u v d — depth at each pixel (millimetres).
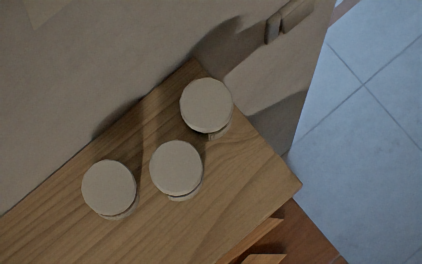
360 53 2431
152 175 995
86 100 943
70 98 904
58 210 1057
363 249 2358
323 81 2422
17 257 1050
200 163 995
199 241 1048
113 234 1051
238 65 1280
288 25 1231
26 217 1056
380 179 2383
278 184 1056
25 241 1052
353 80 2421
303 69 1647
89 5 755
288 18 1214
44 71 801
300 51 1501
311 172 2389
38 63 777
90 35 809
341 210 2373
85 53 835
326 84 2421
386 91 2415
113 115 1052
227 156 1062
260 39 1250
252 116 1665
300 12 1225
